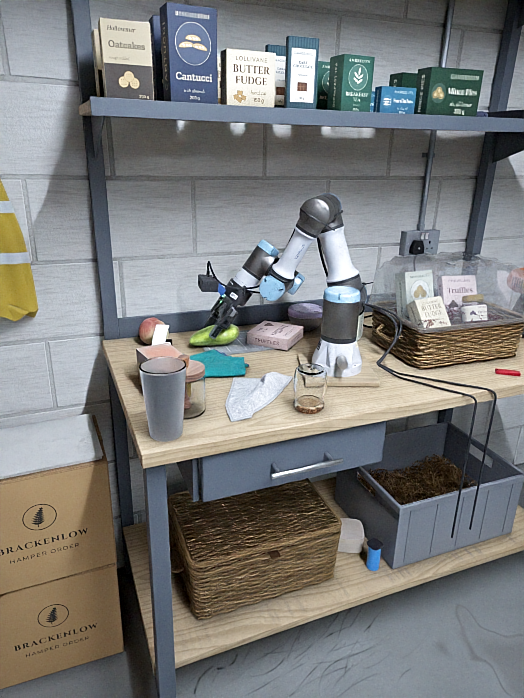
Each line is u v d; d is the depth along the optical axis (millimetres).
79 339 1570
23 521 1334
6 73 1289
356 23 1565
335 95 1322
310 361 1393
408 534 1604
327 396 1230
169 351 1225
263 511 1570
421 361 1380
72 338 1564
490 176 1877
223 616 1465
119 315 1591
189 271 1627
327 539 1513
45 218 1424
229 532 1478
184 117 1133
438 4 1640
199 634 1411
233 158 1560
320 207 1229
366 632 1689
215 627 1432
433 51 1687
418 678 1552
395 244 1888
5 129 1323
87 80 1309
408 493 1799
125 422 1664
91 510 1400
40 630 1475
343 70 1281
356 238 1814
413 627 1712
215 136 1519
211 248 1629
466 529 1710
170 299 1635
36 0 1262
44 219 1424
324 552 1533
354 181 1737
